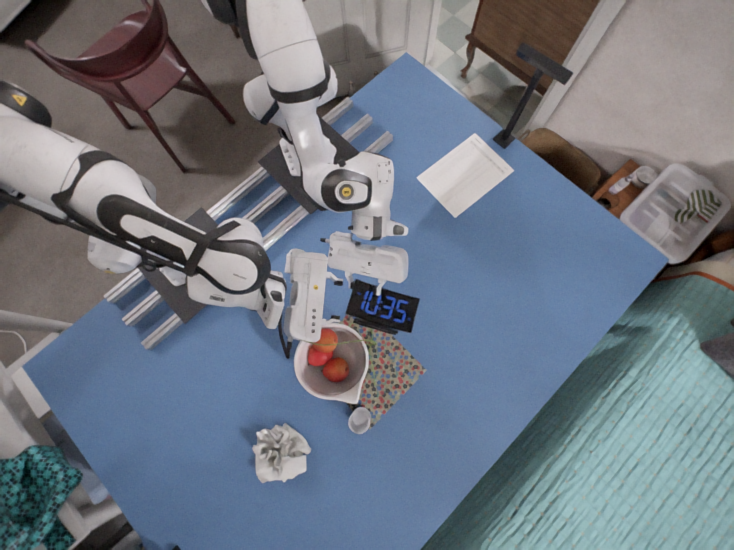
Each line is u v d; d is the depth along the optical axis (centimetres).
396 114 137.2
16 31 243.3
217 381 112.9
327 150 121.6
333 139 130.6
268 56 59.0
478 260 121.8
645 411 121.2
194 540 101.8
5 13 221.4
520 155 131.8
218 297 67.4
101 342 116.6
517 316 116.7
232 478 105.7
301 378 100.1
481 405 109.9
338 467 106.1
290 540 101.4
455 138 134.1
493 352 113.9
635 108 146.5
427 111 137.3
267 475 105.0
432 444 107.3
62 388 113.1
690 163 145.3
